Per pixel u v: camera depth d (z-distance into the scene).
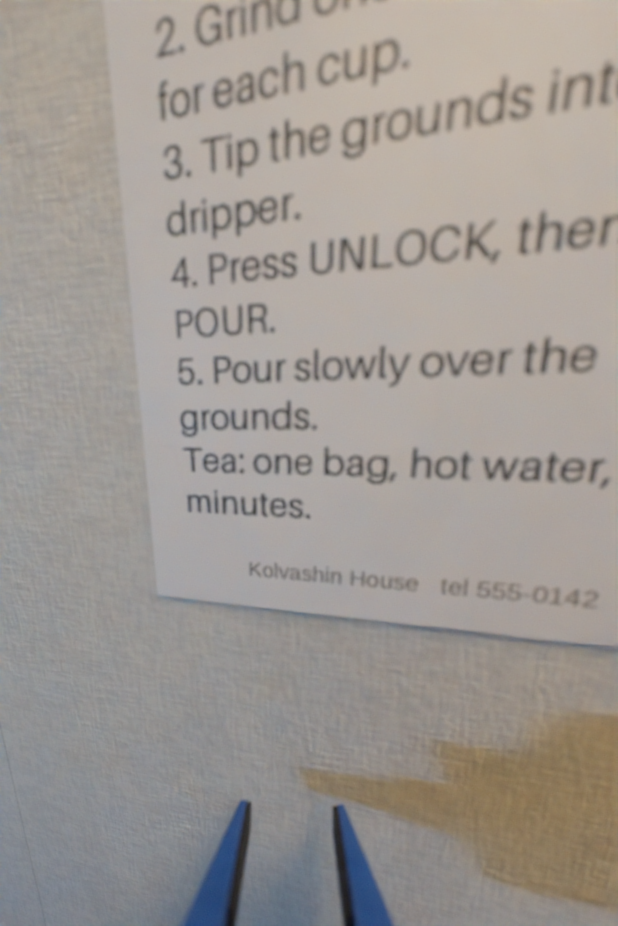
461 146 0.079
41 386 0.118
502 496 0.093
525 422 0.088
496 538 0.095
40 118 0.100
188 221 0.096
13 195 0.106
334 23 0.080
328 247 0.089
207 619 0.124
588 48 0.071
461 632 0.104
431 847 0.123
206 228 0.095
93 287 0.107
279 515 0.108
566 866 0.113
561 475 0.089
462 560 0.099
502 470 0.091
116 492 0.121
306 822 0.133
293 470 0.104
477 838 0.118
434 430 0.093
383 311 0.090
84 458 0.121
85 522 0.126
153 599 0.127
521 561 0.095
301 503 0.106
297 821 0.134
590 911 0.115
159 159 0.094
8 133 0.103
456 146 0.079
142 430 0.113
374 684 0.114
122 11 0.088
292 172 0.088
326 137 0.085
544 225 0.079
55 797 0.164
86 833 0.165
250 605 0.117
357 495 0.101
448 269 0.085
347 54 0.080
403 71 0.079
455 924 0.128
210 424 0.107
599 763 0.103
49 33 0.094
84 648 0.140
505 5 0.073
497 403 0.088
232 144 0.089
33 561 0.136
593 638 0.095
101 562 0.129
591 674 0.099
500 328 0.085
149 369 0.107
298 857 0.138
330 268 0.090
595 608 0.094
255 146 0.088
